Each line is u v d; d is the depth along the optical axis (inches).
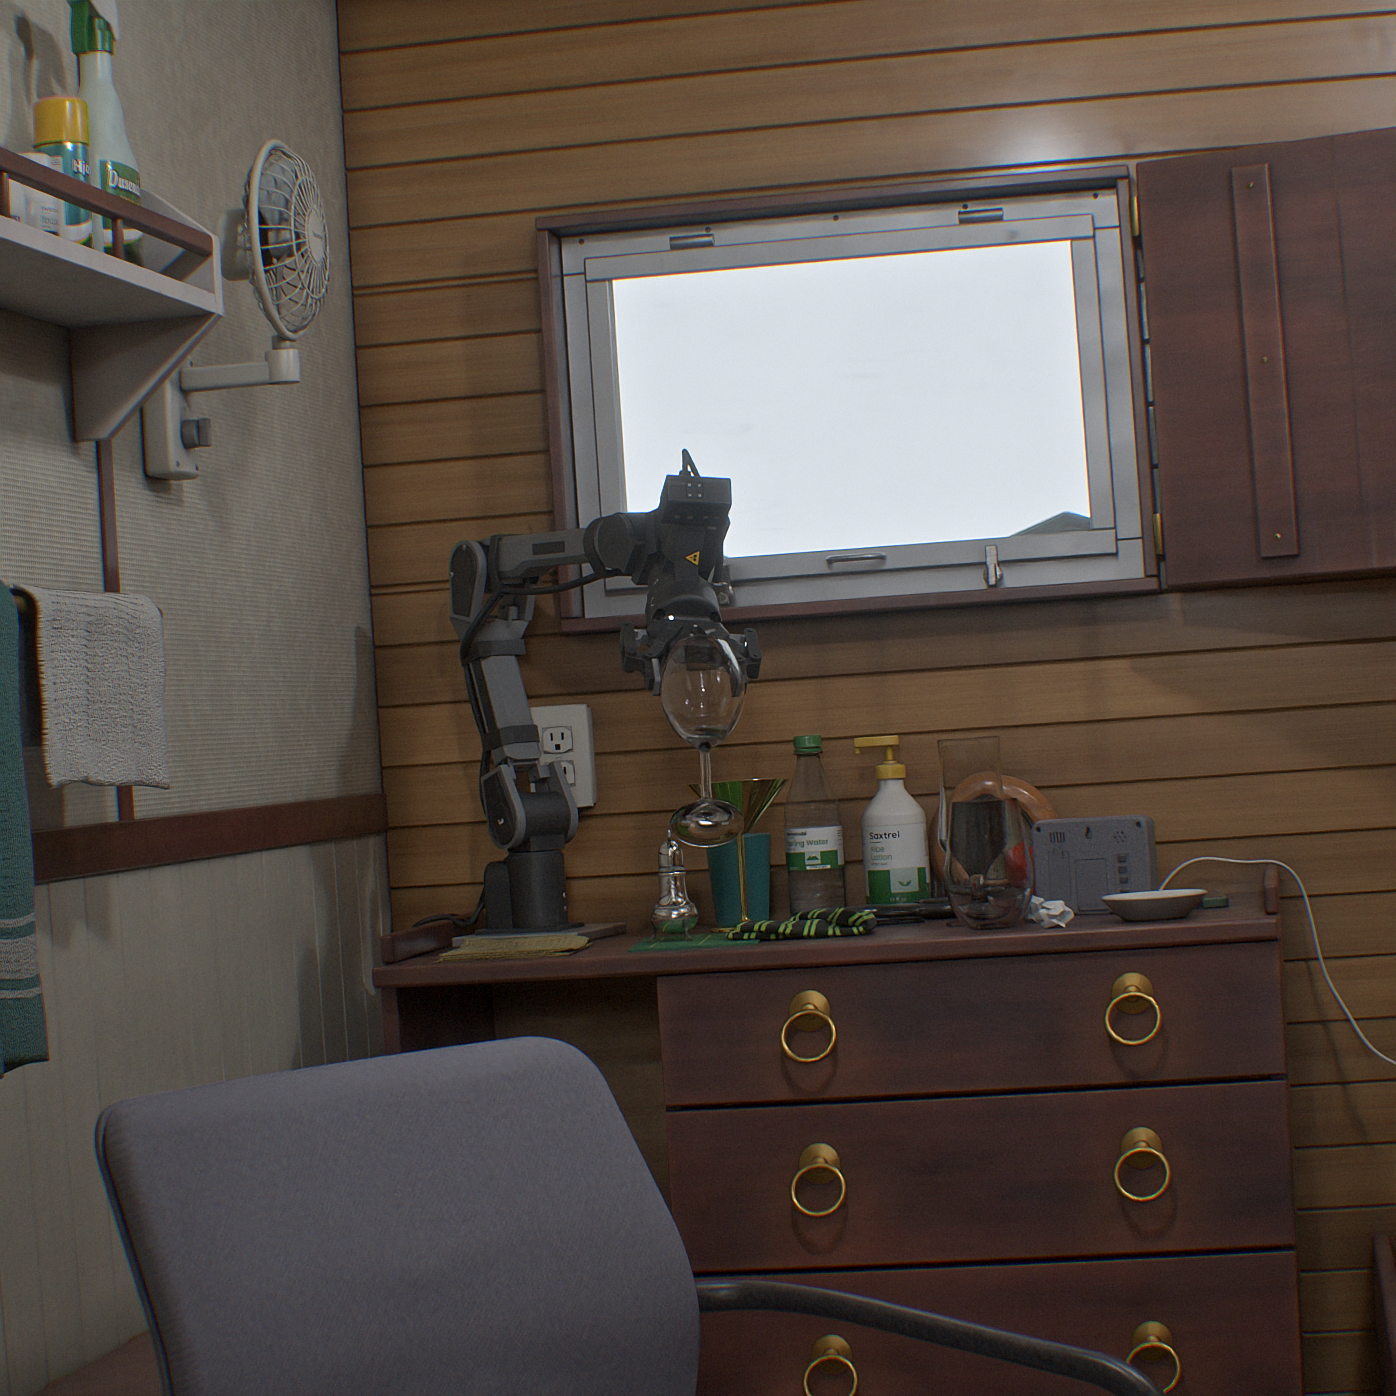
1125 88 142.79
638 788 146.60
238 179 133.01
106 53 108.75
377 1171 82.20
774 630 145.52
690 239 145.15
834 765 145.06
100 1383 101.42
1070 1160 126.29
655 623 129.14
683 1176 128.95
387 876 149.46
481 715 143.69
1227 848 142.05
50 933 107.37
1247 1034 125.10
